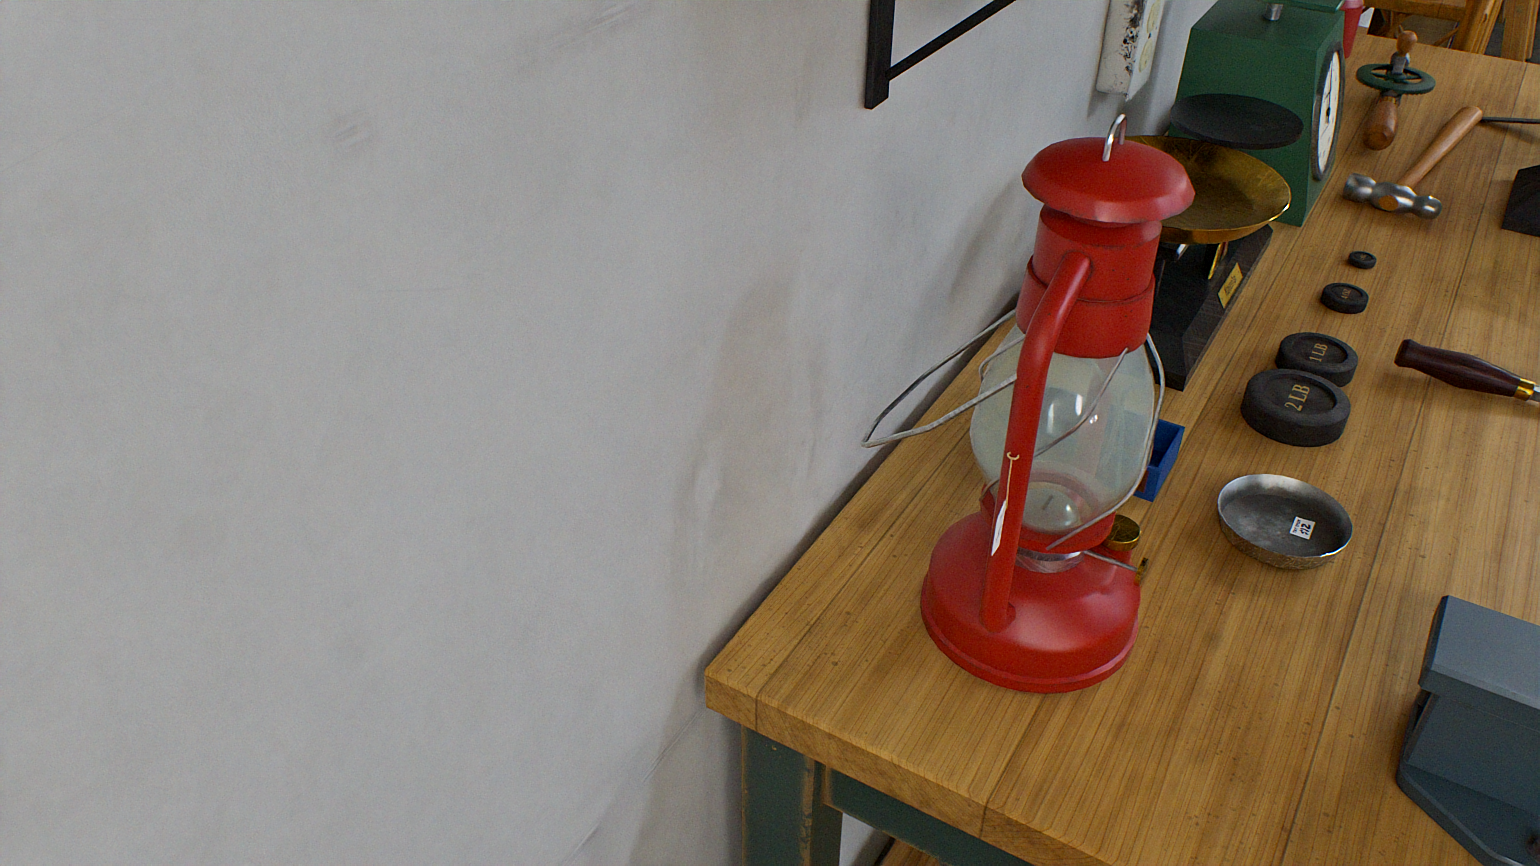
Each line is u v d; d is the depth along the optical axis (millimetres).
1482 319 1197
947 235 1020
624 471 686
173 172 386
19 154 343
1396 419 1064
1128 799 748
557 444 620
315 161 433
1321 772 765
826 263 831
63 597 401
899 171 889
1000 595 750
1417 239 1327
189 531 436
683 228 659
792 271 790
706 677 828
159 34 368
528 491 611
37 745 410
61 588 399
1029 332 654
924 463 1007
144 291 391
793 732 809
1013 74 1035
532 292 563
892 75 785
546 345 585
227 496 446
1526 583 902
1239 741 784
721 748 945
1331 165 1430
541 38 514
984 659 812
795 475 901
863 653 840
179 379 413
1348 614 875
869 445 784
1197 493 981
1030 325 654
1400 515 962
